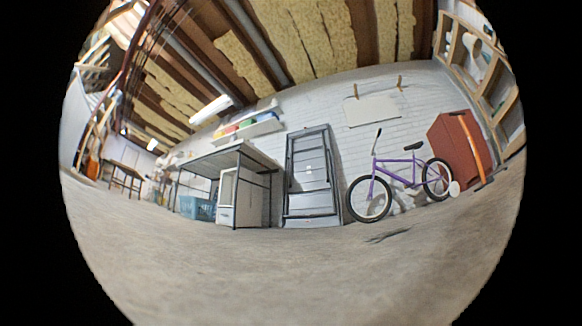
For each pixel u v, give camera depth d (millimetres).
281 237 691
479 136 462
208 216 1362
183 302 55
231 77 2360
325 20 1321
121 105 1838
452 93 1034
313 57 1890
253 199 1316
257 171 1810
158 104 2306
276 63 2024
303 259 298
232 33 1410
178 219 838
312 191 1329
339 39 1565
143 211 569
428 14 686
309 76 2244
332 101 1879
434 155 991
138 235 170
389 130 1372
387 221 731
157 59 1387
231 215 1071
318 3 1093
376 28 1283
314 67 2068
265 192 1716
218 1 1006
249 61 1905
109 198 323
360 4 1113
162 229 351
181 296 64
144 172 3992
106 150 2054
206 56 1806
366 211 1160
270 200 1487
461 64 660
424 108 1237
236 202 1008
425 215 460
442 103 1105
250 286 144
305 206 1272
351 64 1951
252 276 184
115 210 221
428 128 1137
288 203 1359
